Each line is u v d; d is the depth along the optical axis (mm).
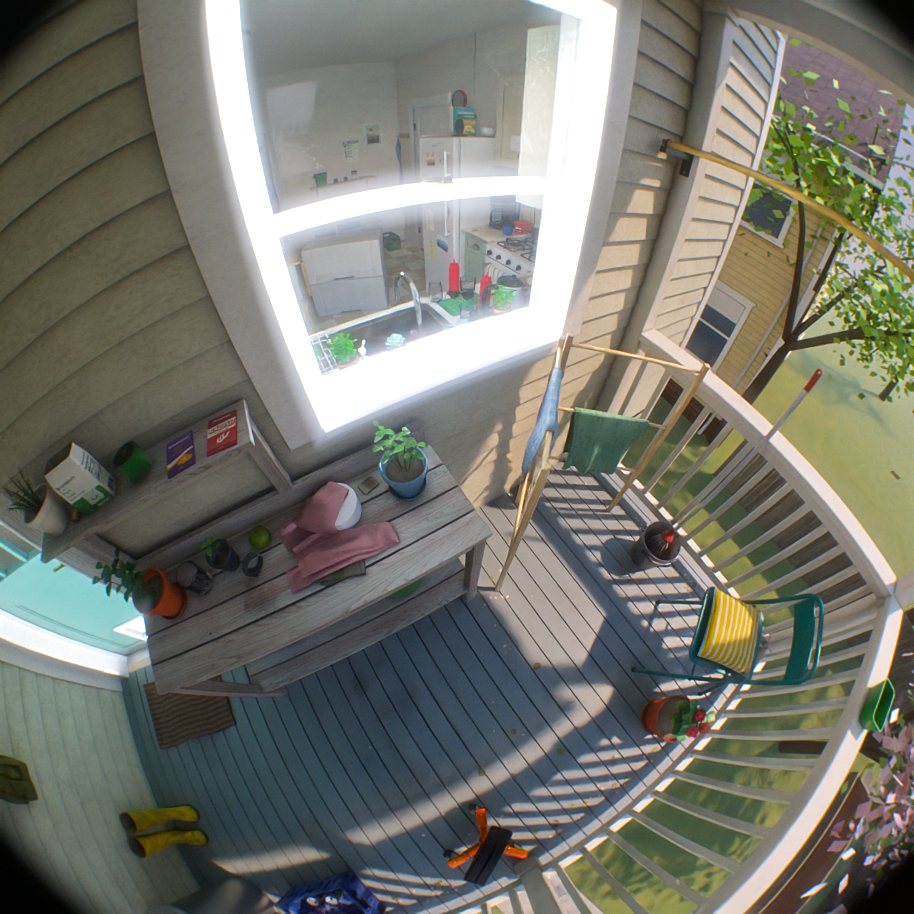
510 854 772
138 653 1228
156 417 580
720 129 749
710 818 502
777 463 1021
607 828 787
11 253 171
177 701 1121
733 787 565
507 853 776
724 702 1115
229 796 865
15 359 273
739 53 450
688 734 873
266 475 831
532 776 1076
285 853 722
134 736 908
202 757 966
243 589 812
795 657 770
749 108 700
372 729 1211
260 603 793
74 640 855
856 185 1550
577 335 1278
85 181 214
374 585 850
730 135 790
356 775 1060
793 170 2258
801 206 2387
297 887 582
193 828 669
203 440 613
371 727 1217
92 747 591
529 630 1526
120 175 253
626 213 925
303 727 1184
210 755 985
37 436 377
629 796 967
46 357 328
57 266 262
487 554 1780
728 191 1079
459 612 1586
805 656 720
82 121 137
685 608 1540
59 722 501
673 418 1259
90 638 934
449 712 1280
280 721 1181
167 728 1007
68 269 282
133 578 595
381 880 700
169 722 1032
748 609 1045
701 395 1262
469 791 1038
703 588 1600
